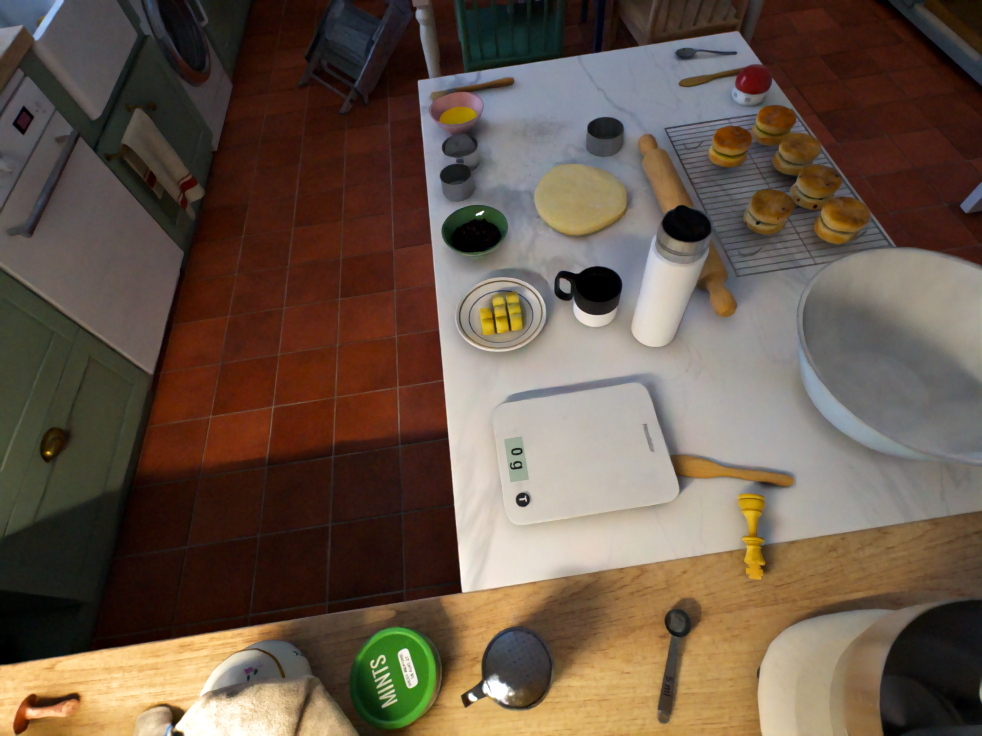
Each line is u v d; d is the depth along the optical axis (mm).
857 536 592
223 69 2778
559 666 549
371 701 507
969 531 585
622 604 575
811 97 2442
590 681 540
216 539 1570
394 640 533
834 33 2700
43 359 1370
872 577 569
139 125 1817
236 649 582
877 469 629
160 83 2117
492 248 806
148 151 1829
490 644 488
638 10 2100
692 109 1018
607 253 842
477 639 568
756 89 976
